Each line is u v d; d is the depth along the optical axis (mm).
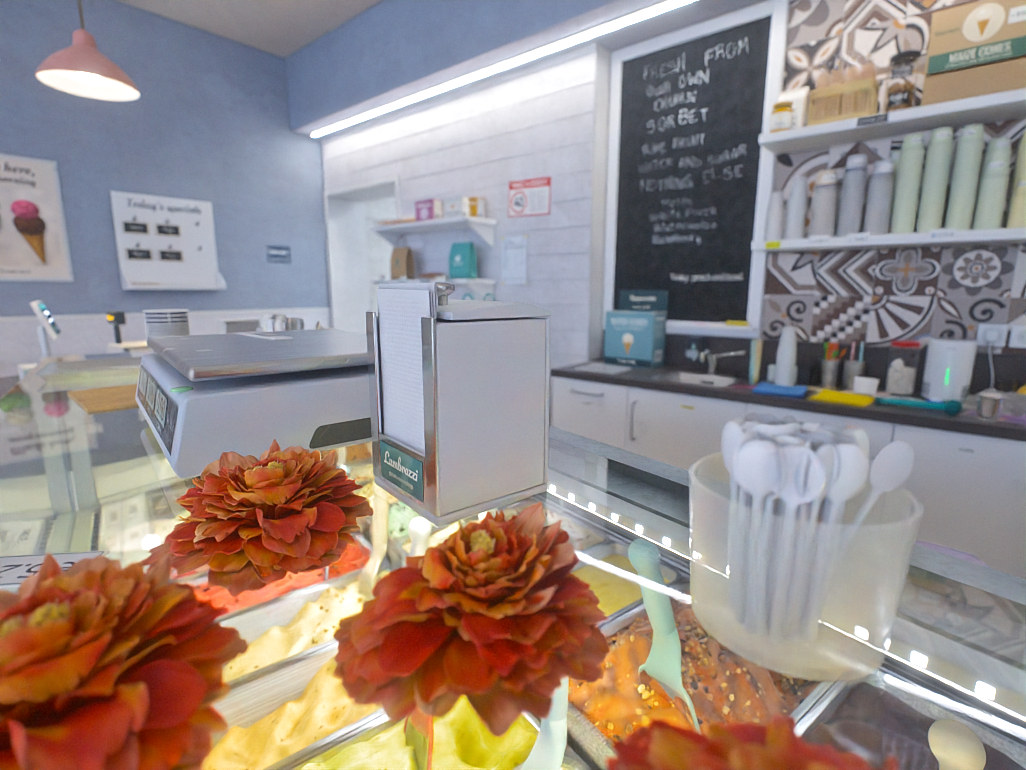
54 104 3201
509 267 3320
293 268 4470
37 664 171
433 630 221
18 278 3160
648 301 2876
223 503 312
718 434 2231
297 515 316
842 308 2317
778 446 218
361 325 4994
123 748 166
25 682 162
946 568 305
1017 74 1718
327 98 3899
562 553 235
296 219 4440
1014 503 1643
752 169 2470
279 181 4294
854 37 2161
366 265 4959
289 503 333
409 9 3208
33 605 192
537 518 264
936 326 2113
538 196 3102
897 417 1791
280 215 4333
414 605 228
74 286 3374
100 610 190
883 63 2111
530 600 219
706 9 2412
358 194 4493
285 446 444
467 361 347
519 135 3136
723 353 2666
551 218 3065
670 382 2358
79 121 3298
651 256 2858
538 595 215
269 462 348
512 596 219
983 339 2021
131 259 3567
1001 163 1780
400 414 387
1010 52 1736
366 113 3836
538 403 394
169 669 192
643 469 470
